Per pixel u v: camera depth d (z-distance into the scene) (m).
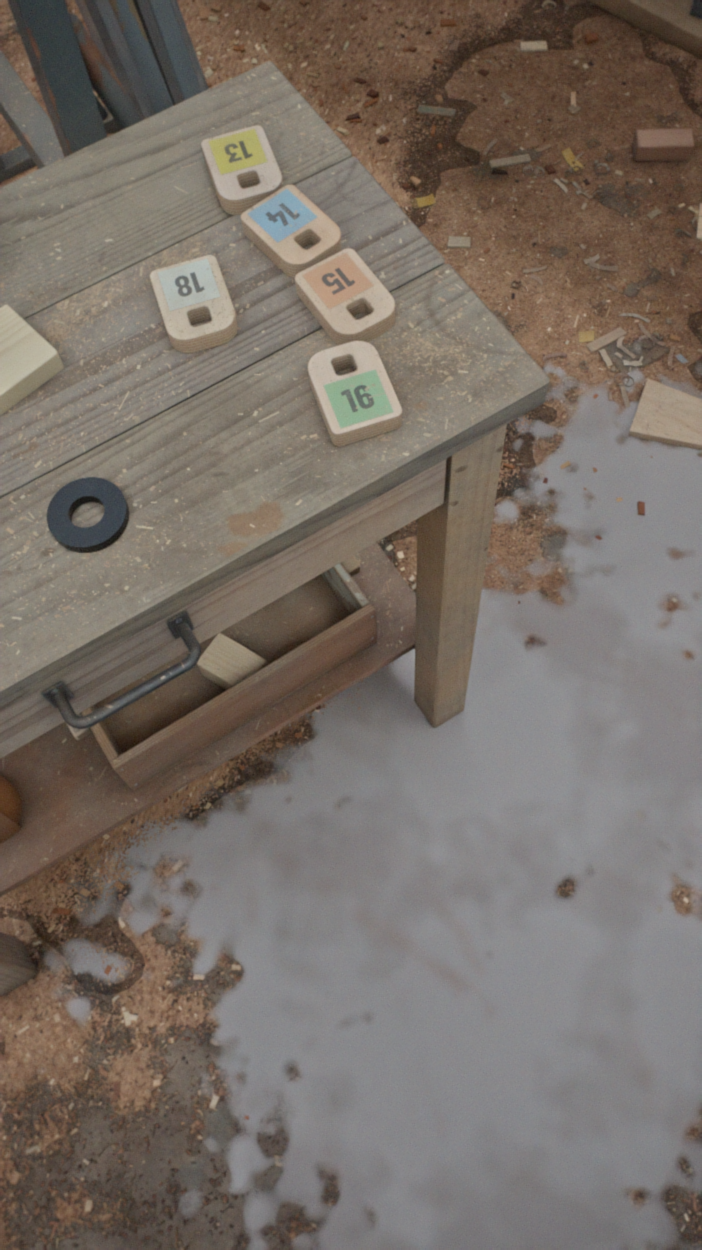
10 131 2.034
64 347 0.857
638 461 1.692
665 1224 1.266
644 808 1.468
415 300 0.859
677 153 1.928
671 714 1.520
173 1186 1.308
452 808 1.481
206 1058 1.365
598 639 1.572
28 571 0.776
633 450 1.700
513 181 1.943
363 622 1.288
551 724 1.523
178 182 0.924
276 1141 1.323
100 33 1.664
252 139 0.915
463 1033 1.362
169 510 0.791
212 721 1.266
